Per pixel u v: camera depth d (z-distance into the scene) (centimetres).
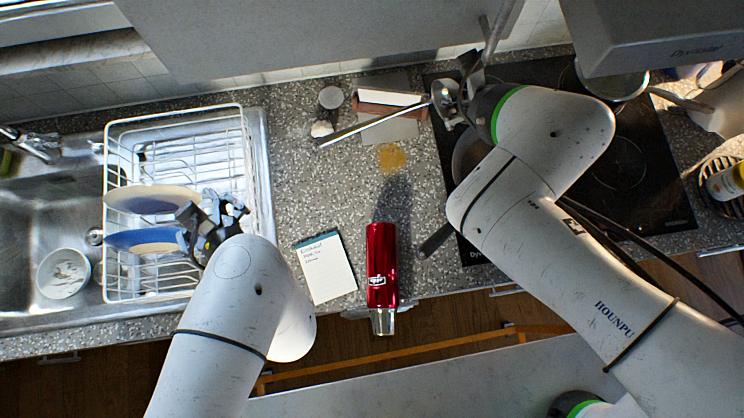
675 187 102.3
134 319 95.5
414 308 184.7
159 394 40.3
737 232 99.9
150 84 103.5
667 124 107.4
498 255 49.7
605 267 43.7
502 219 48.8
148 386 176.9
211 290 45.0
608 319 41.6
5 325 95.1
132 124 108.4
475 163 103.7
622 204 101.3
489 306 184.7
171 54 44.5
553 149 49.0
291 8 41.0
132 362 179.4
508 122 56.2
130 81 101.2
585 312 43.3
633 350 39.7
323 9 41.8
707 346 36.7
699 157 105.0
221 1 38.8
